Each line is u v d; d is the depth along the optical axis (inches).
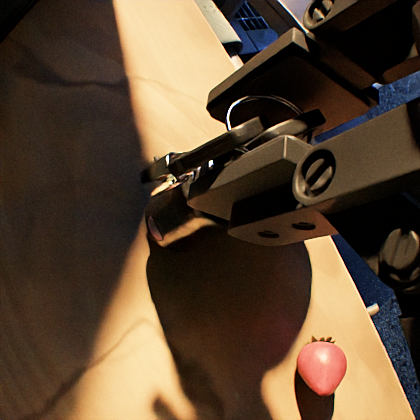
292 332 7.48
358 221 2.52
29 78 6.77
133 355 6.15
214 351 6.73
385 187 2.24
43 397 5.38
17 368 5.35
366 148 2.36
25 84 6.71
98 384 5.78
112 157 7.02
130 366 6.08
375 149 2.29
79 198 6.55
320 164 2.72
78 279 6.16
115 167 6.99
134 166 7.15
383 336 52.58
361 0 2.80
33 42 7.00
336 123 4.25
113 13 7.99
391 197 2.34
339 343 7.86
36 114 6.64
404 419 8.03
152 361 6.25
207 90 8.36
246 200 3.75
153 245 6.86
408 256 2.02
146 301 6.51
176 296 6.75
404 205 2.24
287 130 3.52
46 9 7.33
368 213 2.46
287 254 7.95
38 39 7.07
